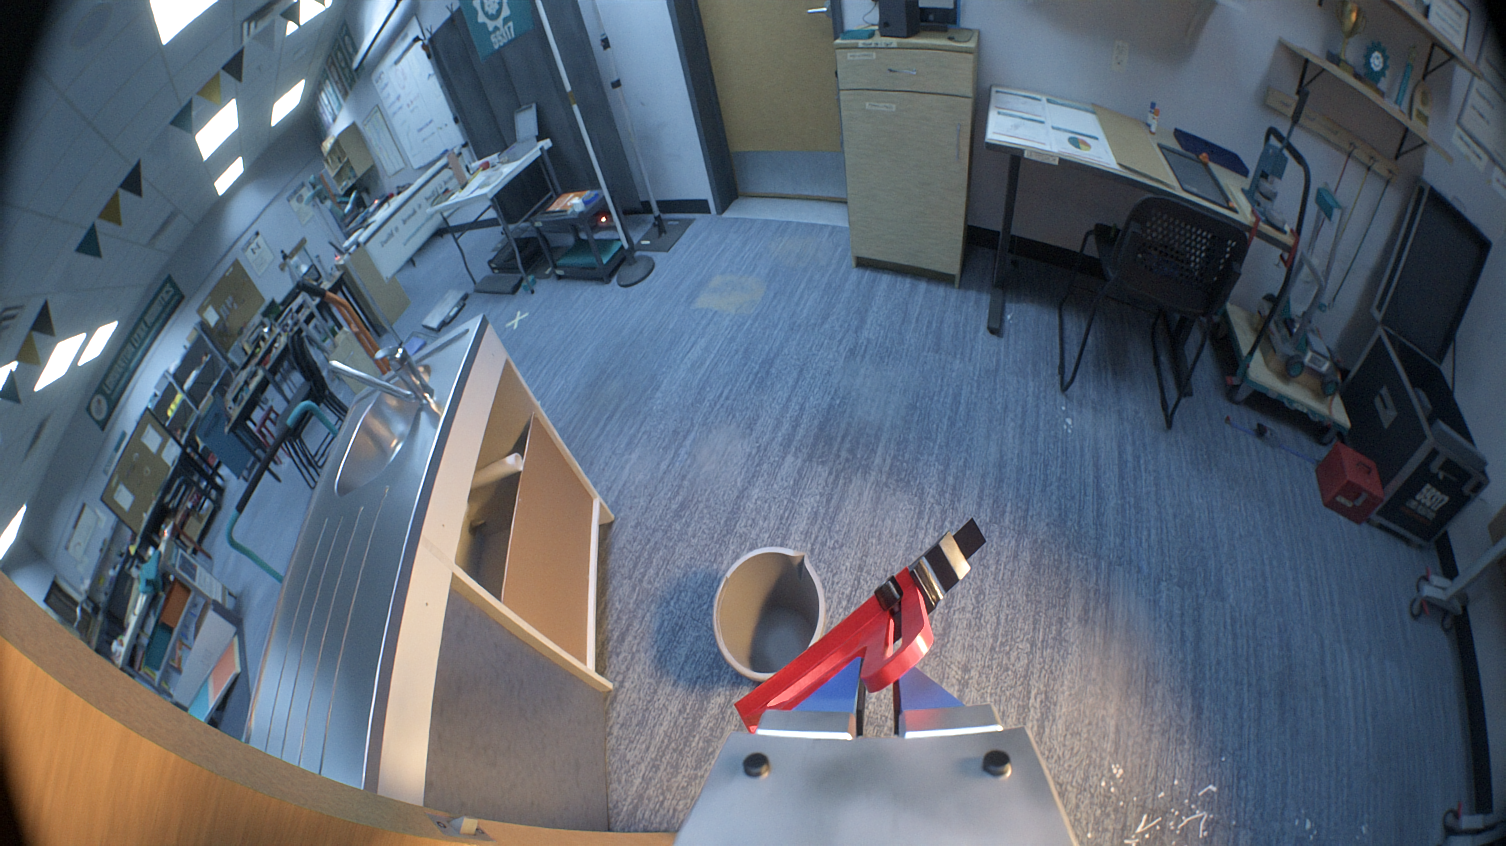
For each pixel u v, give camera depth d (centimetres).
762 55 209.8
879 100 151.6
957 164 154.0
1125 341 157.8
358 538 66.2
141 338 235.2
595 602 131.8
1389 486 63.1
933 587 18.5
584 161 264.9
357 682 48.4
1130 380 146.8
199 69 97.3
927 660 115.1
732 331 207.6
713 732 116.5
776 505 152.6
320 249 541.2
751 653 122.7
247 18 112.7
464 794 60.3
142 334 236.0
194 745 7.0
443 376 88.7
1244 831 59.1
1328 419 92.1
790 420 171.3
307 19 194.4
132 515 187.8
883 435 158.8
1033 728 97.6
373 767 41.7
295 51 224.8
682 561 148.2
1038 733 96.5
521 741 81.8
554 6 182.9
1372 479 70.7
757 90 226.5
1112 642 102.0
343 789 15.8
